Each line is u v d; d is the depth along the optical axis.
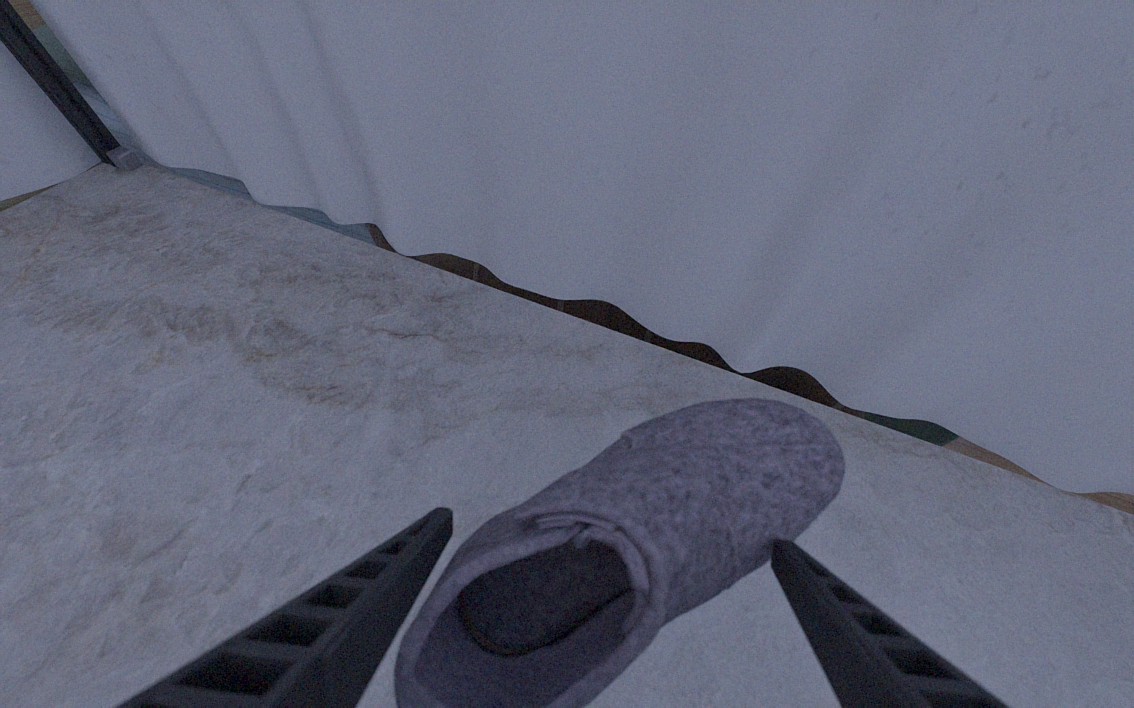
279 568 0.272
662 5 0.238
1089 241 0.228
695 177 0.288
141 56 0.408
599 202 0.342
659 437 0.124
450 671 0.115
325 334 0.381
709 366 0.393
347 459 0.316
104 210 0.454
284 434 0.324
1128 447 0.300
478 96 0.305
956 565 0.305
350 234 0.923
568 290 0.418
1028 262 0.243
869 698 0.073
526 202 0.353
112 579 0.262
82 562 0.266
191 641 0.247
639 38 0.253
